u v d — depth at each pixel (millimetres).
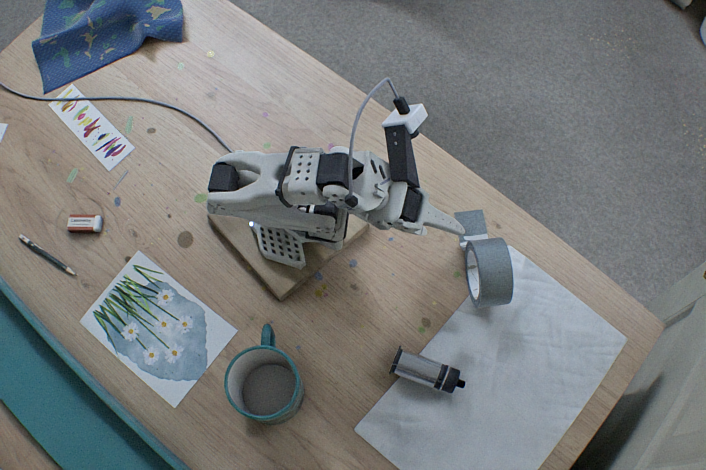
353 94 931
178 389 781
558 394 770
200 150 902
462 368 786
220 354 798
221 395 779
